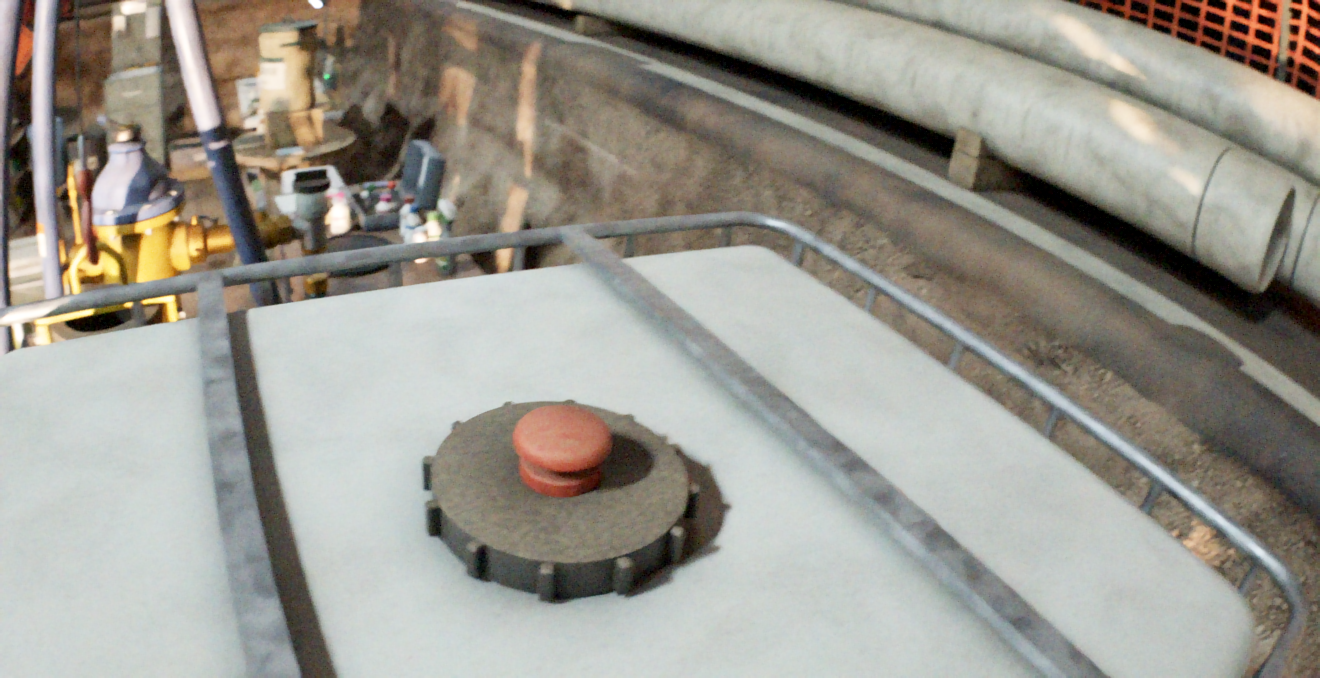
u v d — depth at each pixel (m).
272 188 3.865
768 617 0.524
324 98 4.594
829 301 1.003
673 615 0.519
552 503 0.555
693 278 1.016
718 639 0.503
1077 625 0.519
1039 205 1.916
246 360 0.732
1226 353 1.210
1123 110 1.489
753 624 0.517
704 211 2.420
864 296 1.882
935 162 2.135
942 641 0.508
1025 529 0.625
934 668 0.485
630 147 2.778
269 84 3.617
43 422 0.588
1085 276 1.455
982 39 2.260
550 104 3.289
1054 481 0.692
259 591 0.457
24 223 4.419
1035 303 1.452
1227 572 1.065
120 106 4.686
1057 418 0.817
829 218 1.972
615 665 0.475
